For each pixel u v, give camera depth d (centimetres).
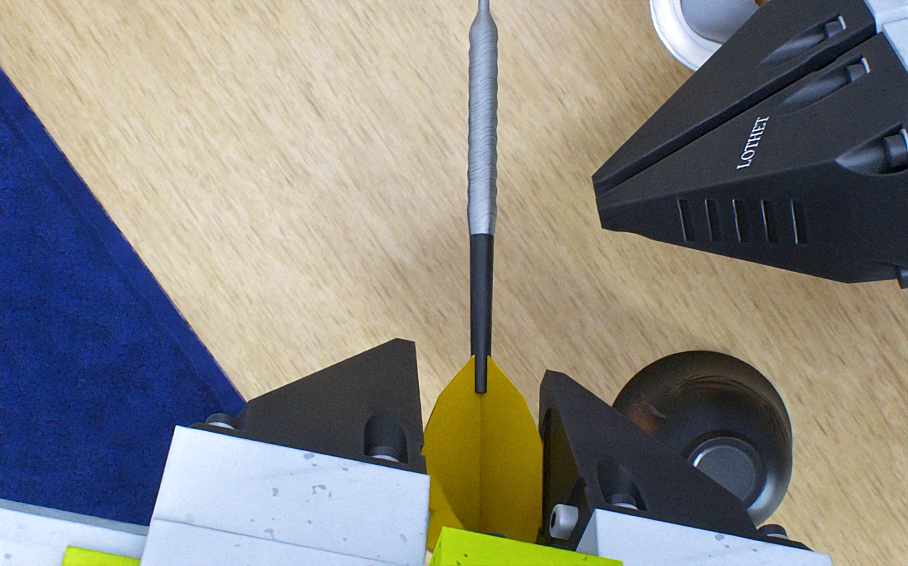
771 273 52.1
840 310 52.2
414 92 51.6
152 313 52.1
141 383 52.4
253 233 52.1
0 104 51.4
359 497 22.6
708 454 47.3
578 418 27.8
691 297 52.2
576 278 52.2
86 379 52.4
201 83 51.6
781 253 27.4
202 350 52.2
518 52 51.4
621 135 51.6
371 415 25.5
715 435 47.3
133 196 52.1
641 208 28.6
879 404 52.5
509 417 28.6
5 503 22.8
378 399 26.2
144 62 51.6
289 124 51.7
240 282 52.3
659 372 51.7
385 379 27.2
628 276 52.1
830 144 25.9
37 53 51.6
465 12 51.2
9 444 52.6
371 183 51.9
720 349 52.4
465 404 29.0
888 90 26.0
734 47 30.5
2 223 51.8
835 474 52.8
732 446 47.3
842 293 52.1
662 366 51.9
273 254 52.2
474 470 28.8
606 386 52.6
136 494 52.8
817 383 52.5
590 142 51.7
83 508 52.9
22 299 52.1
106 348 52.2
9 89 51.3
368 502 22.6
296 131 51.7
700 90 30.1
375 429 25.3
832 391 52.5
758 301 52.2
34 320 52.2
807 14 29.6
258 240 52.2
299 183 51.9
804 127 26.8
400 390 26.9
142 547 22.1
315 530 21.9
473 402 29.2
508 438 28.6
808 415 52.6
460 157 51.8
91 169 52.0
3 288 52.1
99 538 22.0
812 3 29.8
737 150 27.6
